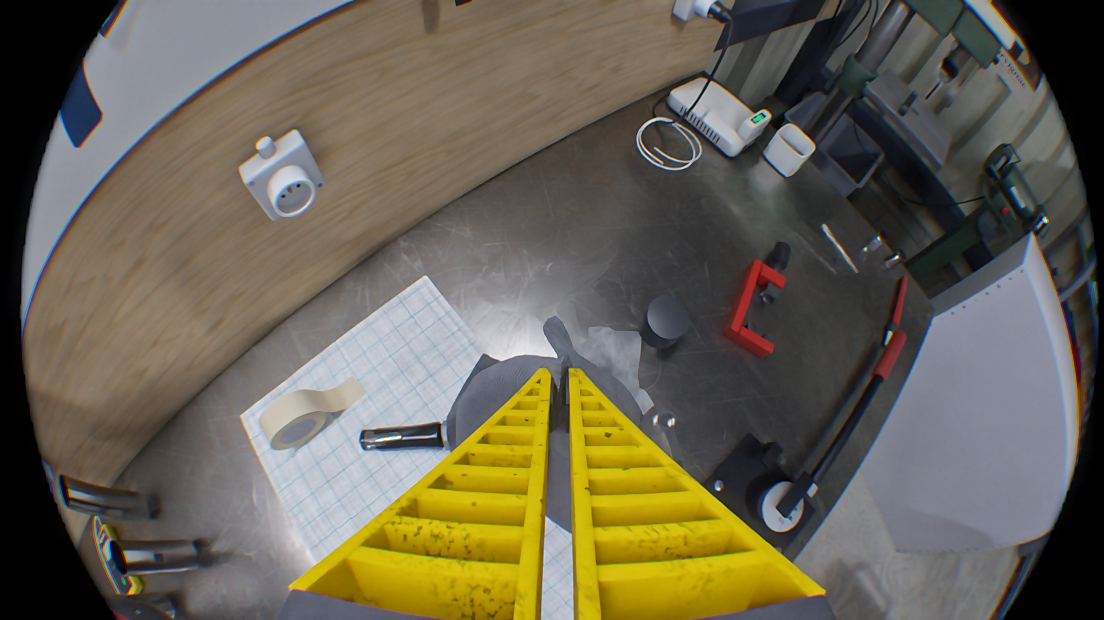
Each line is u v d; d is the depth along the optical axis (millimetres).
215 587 408
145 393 410
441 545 67
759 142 825
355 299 607
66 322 227
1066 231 852
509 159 698
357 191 506
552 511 370
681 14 607
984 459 851
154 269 323
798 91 1768
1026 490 638
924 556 1325
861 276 728
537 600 53
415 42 384
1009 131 996
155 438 475
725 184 763
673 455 564
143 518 393
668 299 575
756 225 736
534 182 715
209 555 427
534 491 79
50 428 221
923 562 1313
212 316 448
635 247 688
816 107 1757
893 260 727
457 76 468
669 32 674
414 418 554
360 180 495
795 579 51
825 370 644
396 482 520
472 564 59
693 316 654
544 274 653
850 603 1249
